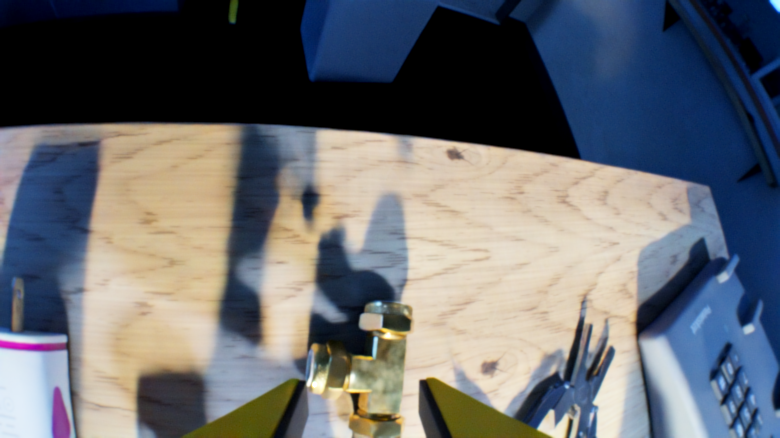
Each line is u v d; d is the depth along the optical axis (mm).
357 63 1236
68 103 914
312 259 121
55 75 916
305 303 115
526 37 1923
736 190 849
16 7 740
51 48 933
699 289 183
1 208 81
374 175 141
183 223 109
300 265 119
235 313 105
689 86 1005
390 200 139
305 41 1281
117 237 98
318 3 1055
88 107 943
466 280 139
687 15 836
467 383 124
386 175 143
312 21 1151
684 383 133
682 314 162
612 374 151
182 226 108
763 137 727
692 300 173
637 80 1249
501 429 55
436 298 132
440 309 131
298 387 79
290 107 1225
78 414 73
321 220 127
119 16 1076
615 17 1301
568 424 132
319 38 1084
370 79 1355
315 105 1264
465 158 161
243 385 98
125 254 98
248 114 1158
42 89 881
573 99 1636
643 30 1168
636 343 165
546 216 168
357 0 934
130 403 82
